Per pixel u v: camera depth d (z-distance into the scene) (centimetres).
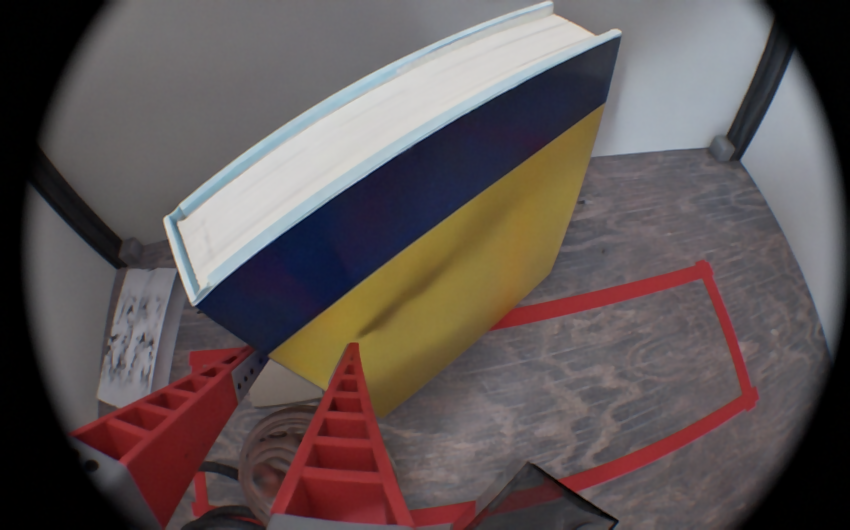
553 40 14.5
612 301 32.2
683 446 24.0
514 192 17.0
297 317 11.9
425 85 12.5
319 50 25.9
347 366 12.9
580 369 29.4
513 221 19.3
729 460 22.0
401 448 27.2
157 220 37.5
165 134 28.1
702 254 33.7
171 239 9.4
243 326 10.2
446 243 15.8
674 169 40.1
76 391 25.3
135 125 25.8
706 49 27.7
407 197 11.9
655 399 26.9
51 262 25.4
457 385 29.7
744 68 29.3
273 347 12.0
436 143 11.0
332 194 9.6
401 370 23.1
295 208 9.4
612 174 40.2
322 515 6.6
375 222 11.6
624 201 38.0
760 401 24.1
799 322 27.2
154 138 27.9
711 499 20.4
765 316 28.7
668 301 31.5
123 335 30.7
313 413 22.0
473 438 27.3
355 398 10.4
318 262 10.9
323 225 10.1
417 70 13.1
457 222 15.2
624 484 23.4
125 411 6.9
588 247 35.4
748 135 36.3
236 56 24.1
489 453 26.5
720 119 37.1
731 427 23.7
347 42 25.8
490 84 12.4
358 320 14.9
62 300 26.7
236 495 24.8
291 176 10.5
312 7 22.4
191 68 23.5
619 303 32.1
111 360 29.0
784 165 31.2
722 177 39.1
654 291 32.2
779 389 24.1
